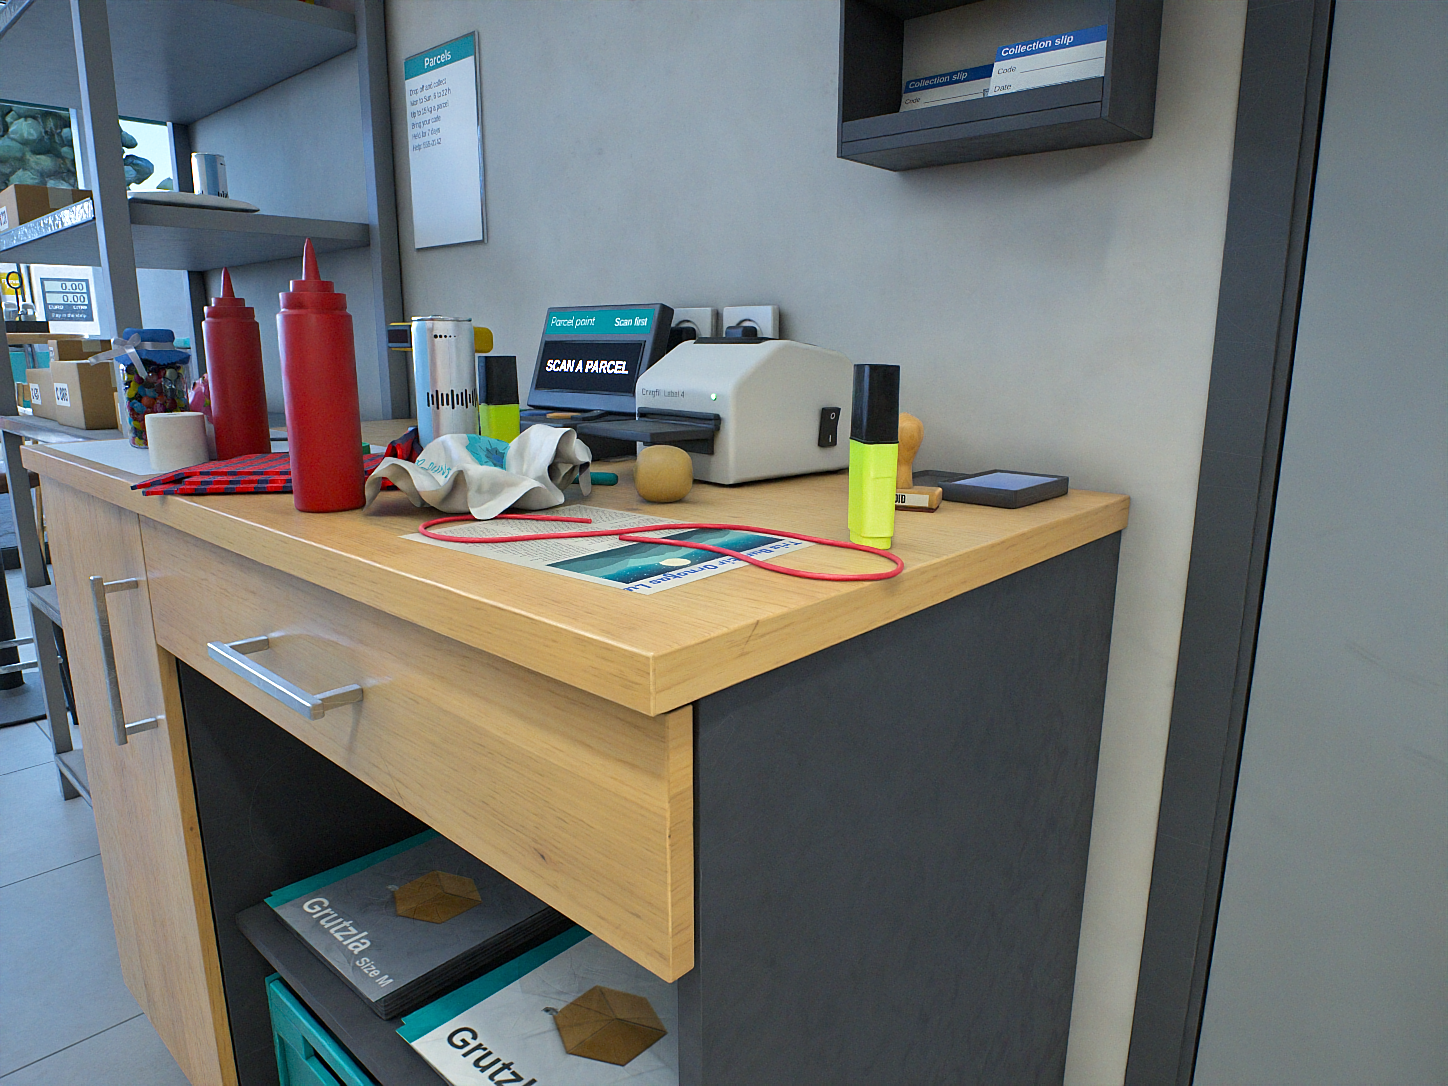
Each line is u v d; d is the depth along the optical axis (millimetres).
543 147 1287
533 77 1278
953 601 610
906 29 895
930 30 879
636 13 1129
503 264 1391
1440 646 685
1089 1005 930
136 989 1340
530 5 1258
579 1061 808
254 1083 1117
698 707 437
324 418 709
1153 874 860
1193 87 736
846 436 937
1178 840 839
